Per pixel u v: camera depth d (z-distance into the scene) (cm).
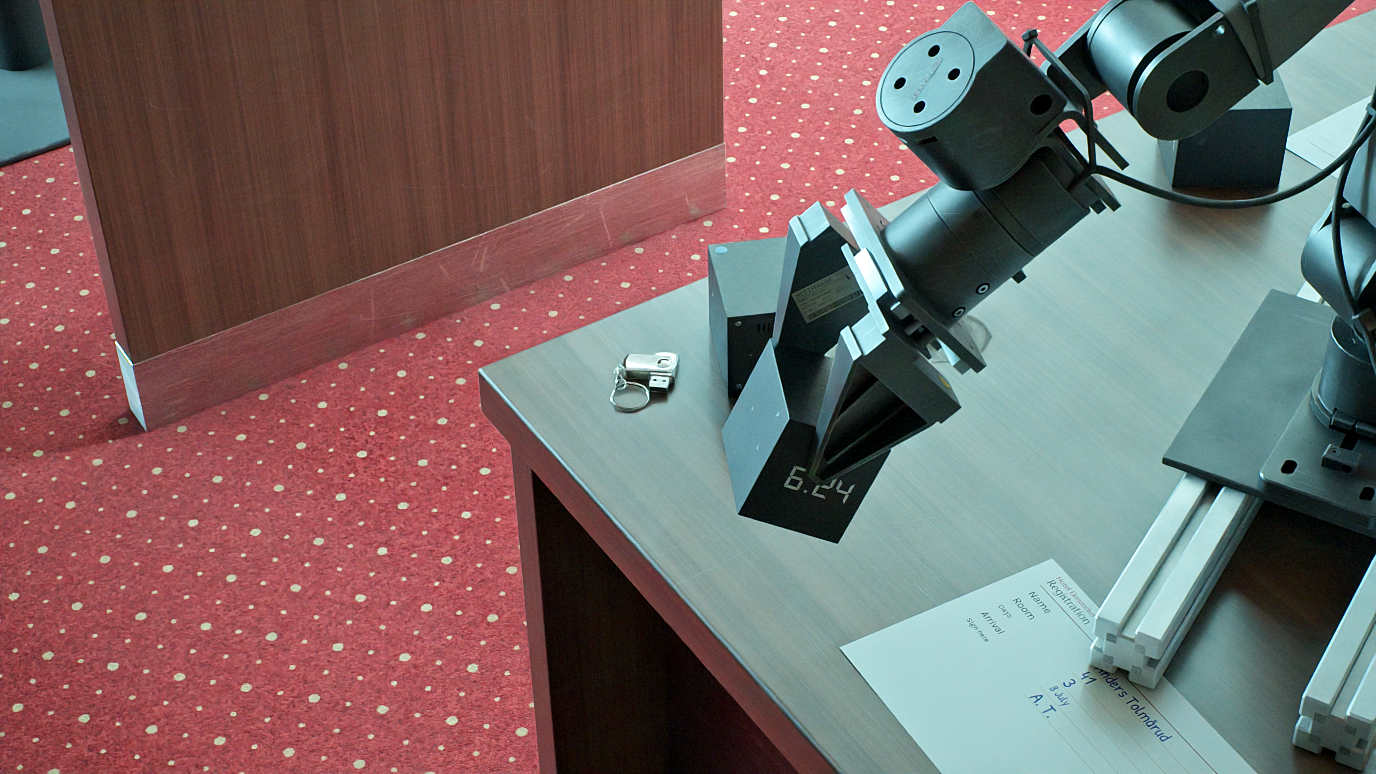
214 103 244.9
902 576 136.7
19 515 254.0
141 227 248.4
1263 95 163.5
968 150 111.5
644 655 174.4
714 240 290.4
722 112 286.3
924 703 129.0
